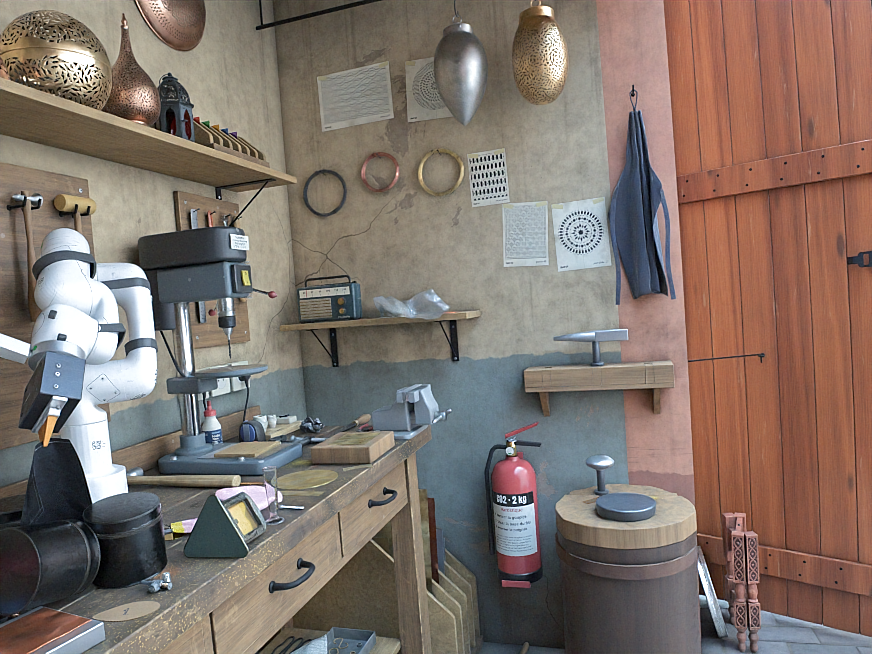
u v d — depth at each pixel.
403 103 2.093
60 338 0.911
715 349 2.177
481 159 2.026
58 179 1.286
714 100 2.105
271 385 2.064
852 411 1.900
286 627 1.883
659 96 1.856
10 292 1.167
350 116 2.151
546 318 1.999
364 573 1.919
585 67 1.913
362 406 2.210
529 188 1.988
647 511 1.590
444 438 2.127
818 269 1.934
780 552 2.063
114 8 1.481
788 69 1.940
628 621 1.558
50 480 0.863
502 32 1.980
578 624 1.643
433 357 2.120
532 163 1.980
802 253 1.961
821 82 1.880
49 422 0.850
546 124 1.959
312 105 2.192
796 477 2.027
